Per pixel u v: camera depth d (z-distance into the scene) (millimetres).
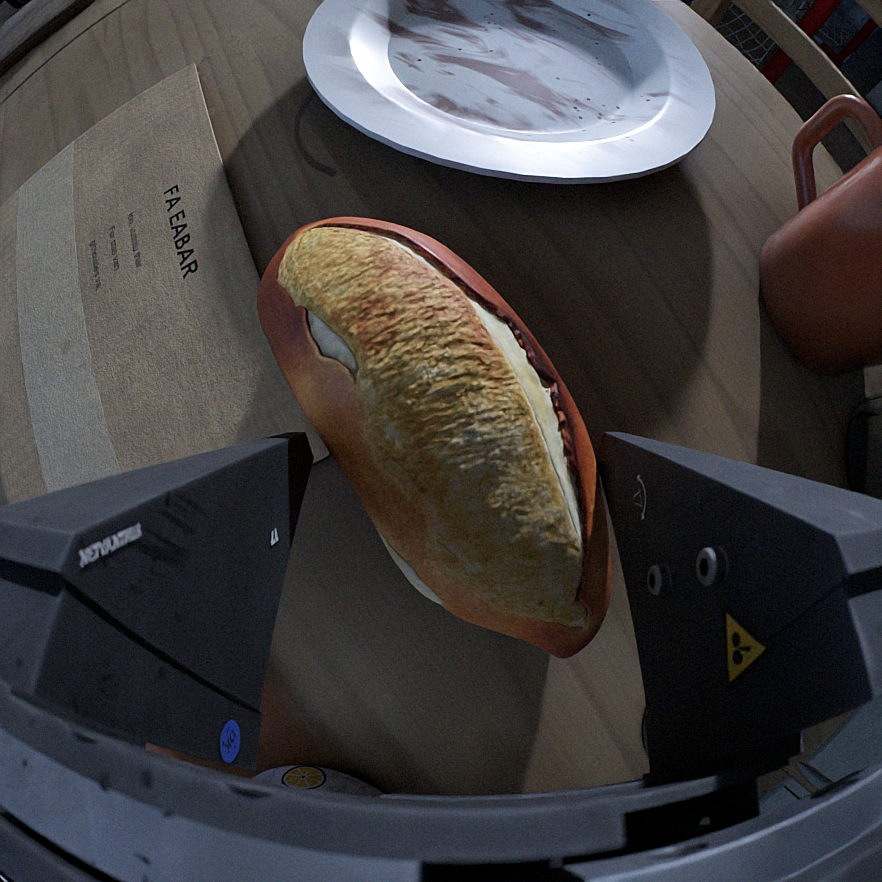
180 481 66
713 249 168
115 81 174
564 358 164
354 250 115
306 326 112
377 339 108
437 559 114
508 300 165
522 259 166
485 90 167
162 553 57
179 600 60
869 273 101
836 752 737
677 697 70
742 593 55
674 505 80
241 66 173
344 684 155
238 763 70
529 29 171
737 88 177
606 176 146
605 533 125
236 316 159
